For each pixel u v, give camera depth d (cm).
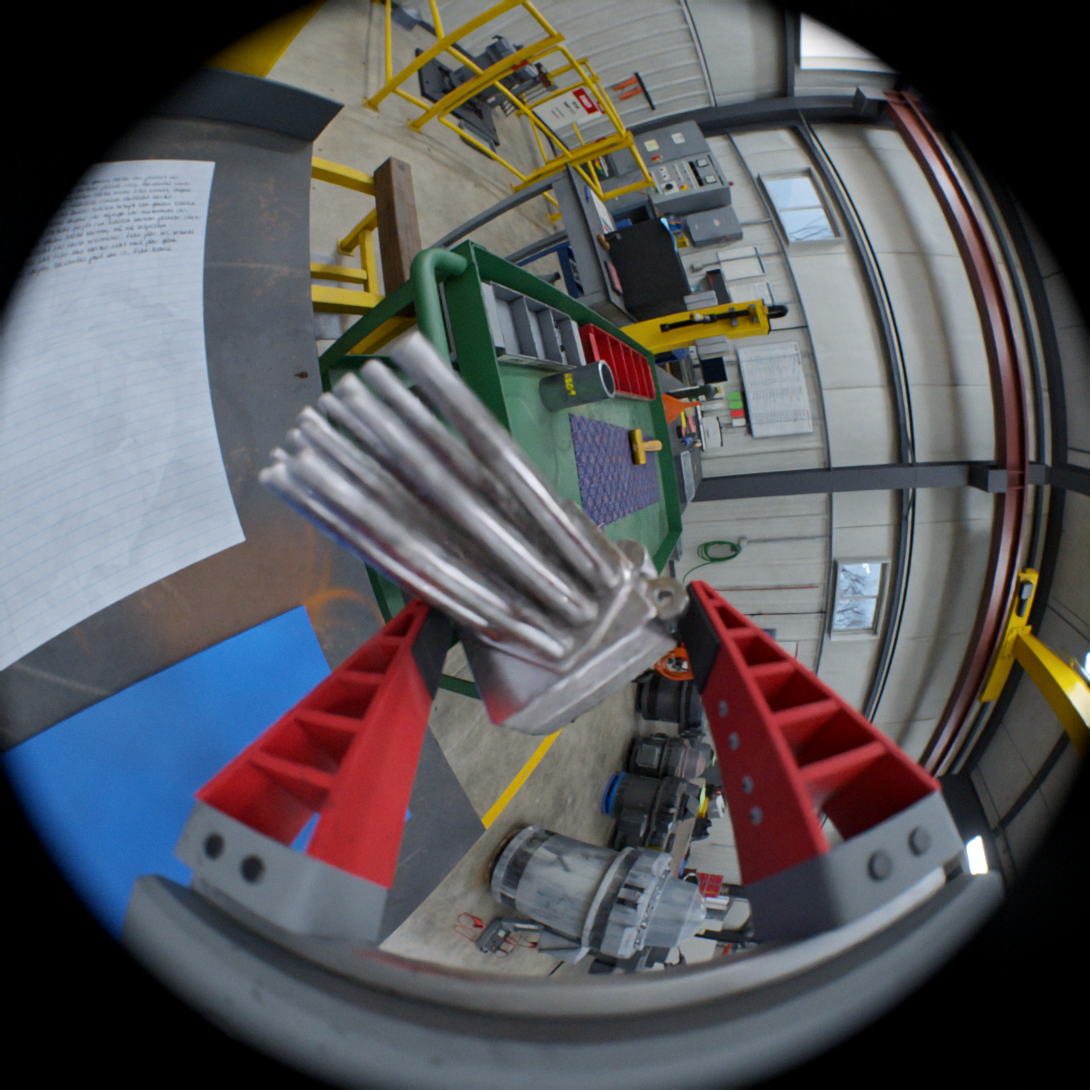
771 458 389.4
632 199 309.9
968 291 157.0
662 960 181.3
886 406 293.8
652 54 127.6
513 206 97.1
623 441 82.9
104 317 6.7
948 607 293.5
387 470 6.5
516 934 153.2
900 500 316.8
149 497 11.2
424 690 7.7
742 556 446.4
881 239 207.7
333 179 57.4
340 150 79.6
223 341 14.0
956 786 255.4
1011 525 171.0
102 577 8.6
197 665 12.7
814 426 347.6
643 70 156.4
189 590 13.1
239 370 15.3
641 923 95.7
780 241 277.2
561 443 56.2
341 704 6.3
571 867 129.4
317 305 62.9
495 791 158.3
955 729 242.5
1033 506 174.3
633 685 348.1
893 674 363.5
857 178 180.1
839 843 461.7
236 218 11.9
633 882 111.9
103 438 8.4
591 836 257.2
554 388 49.9
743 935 110.9
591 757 257.8
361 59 59.4
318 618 20.2
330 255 92.0
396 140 102.7
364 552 5.4
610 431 75.6
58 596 6.1
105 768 6.2
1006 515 174.3
